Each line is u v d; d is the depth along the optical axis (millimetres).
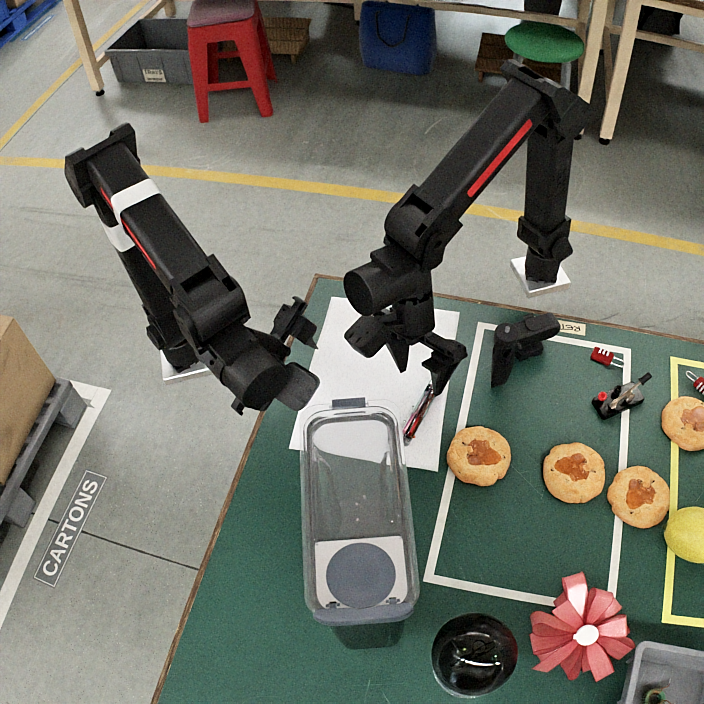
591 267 2164
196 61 2555
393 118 2723
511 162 2513
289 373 788
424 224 780
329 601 617
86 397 1947
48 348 2073
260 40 2789
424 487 929
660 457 932
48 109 3005
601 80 2881
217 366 738
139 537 1672
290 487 939
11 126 2949
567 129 805
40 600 1562
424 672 773
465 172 774
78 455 1828
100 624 1527
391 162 2540
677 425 937
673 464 922
